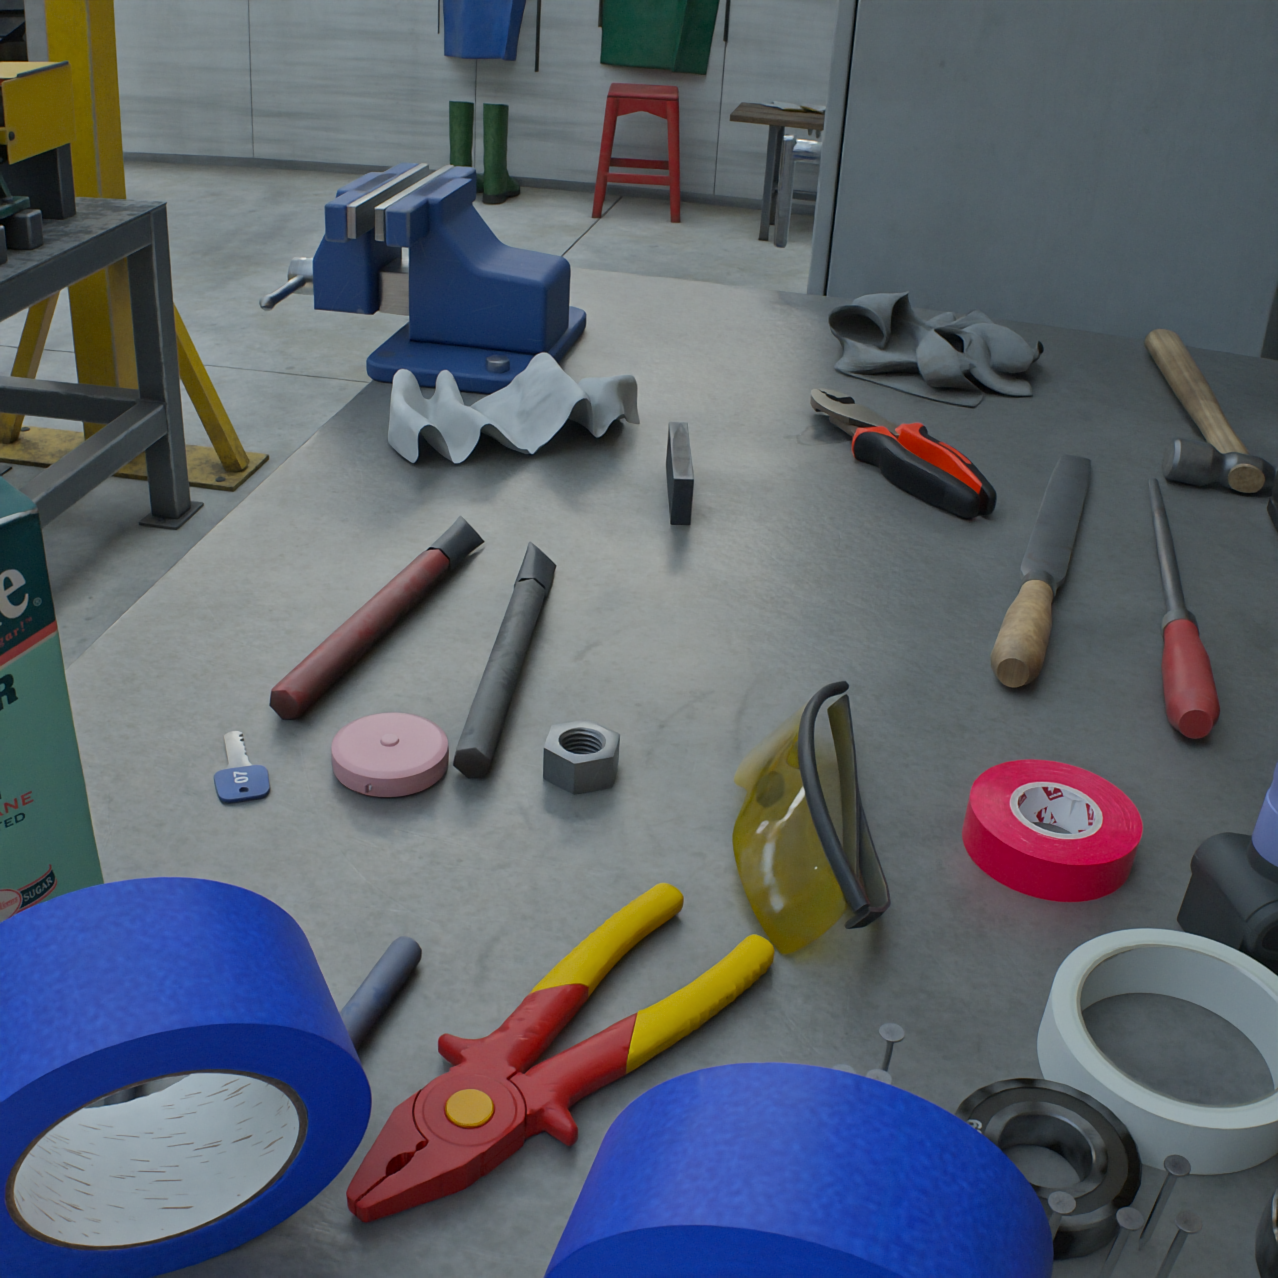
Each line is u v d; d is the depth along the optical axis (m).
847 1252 0.272
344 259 1.031
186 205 4.975
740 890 0.548
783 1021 0.488
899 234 1.326
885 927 0.533
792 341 1.145
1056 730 0.659
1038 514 0.853
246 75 5.392
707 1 4.910
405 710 0.645
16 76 2.069
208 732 0.621
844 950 0.521
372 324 3.818
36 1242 0.345
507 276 1.013
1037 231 1.297
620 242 4.713
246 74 5.390
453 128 4.998
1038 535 0.822
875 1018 0.491
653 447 0.931
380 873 0.545
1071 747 0.647
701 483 0.885
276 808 0.577
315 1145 0.375
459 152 5.041
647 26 4.960
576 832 0.575
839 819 0.591
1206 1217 0.417
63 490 2.276
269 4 5.232
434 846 0.562
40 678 0.436
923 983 0.507
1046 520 0.843
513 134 5.310
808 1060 0.472
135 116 5.563
